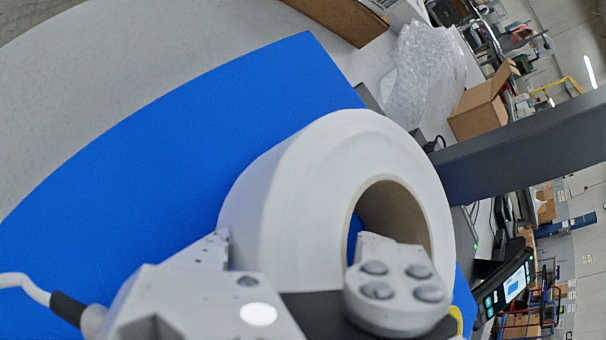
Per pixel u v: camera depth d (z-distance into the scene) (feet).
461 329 0.695
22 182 0.341
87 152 0.327
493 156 0.722
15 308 0.172
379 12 1.042
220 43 0.766
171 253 0.375
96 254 0.299
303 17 1.058
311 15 1.067
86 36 0.496
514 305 6.756
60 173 0.290
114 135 0.363
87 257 0.288
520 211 16.491
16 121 0.345
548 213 15.405
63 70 0.446
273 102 0.582
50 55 0.421
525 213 4.051
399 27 1.593
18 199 0.326
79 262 0.277
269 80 0.592
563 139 0.529
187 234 0.401
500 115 1.487
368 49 1.307
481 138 0.798
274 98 0.587
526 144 0.626
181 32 0.689
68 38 0.459
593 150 0.461
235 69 0.544
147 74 0.600
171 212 0.395
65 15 0.451
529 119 0.651
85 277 0.276
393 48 1.518
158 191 0.390
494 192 0.782
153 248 0.360
